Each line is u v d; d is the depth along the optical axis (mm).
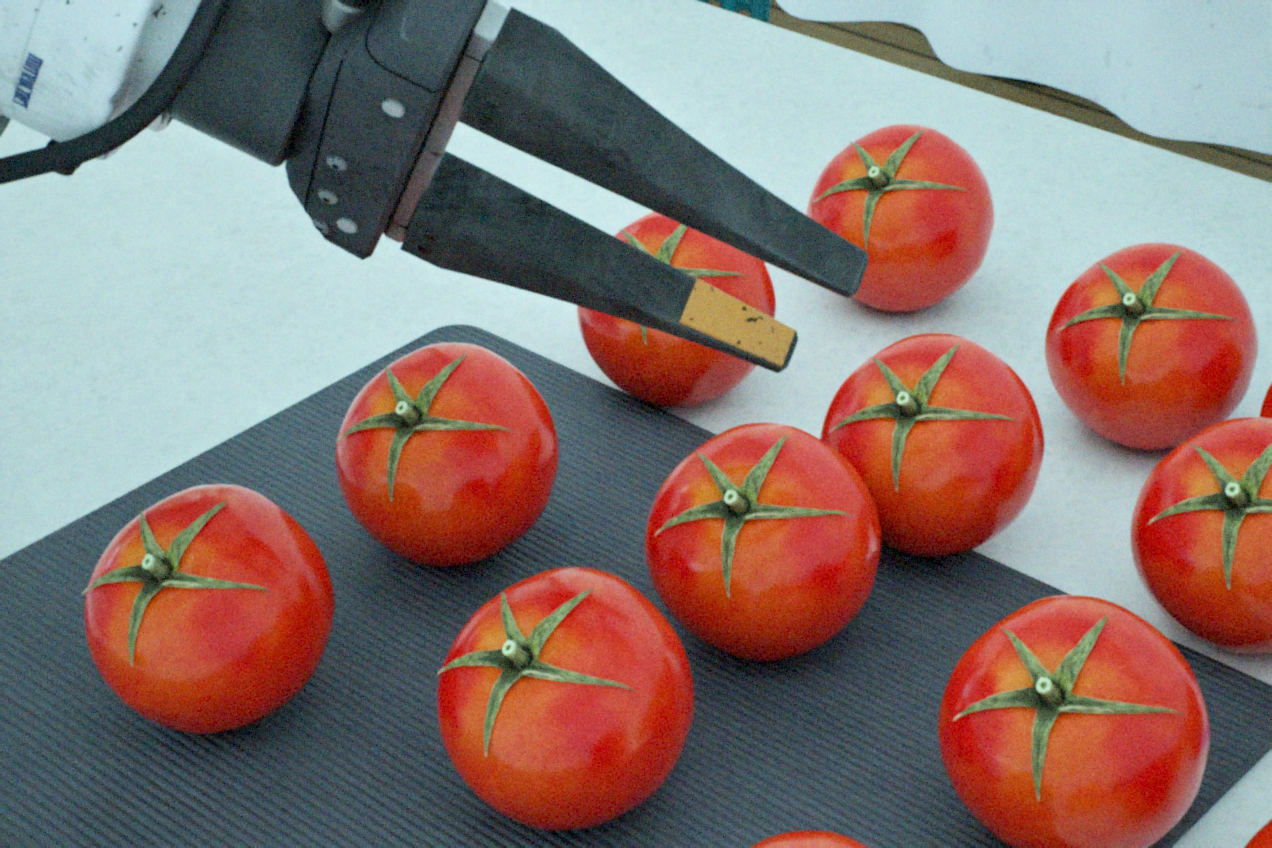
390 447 733
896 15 1143
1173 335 789
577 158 582
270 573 667
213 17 571
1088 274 816
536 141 581
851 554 692
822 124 1050
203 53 574
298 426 837
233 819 666
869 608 744
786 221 596
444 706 645
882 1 1141
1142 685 616
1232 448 711
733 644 700
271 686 672
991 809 625
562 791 627
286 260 949
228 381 871
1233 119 1020
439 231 639
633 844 655
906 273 875
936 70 2895
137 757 689
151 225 975
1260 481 702
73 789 678
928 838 656
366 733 696
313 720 701
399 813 667
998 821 626
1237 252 946
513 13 570
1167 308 792
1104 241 955
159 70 582
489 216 638
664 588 704
